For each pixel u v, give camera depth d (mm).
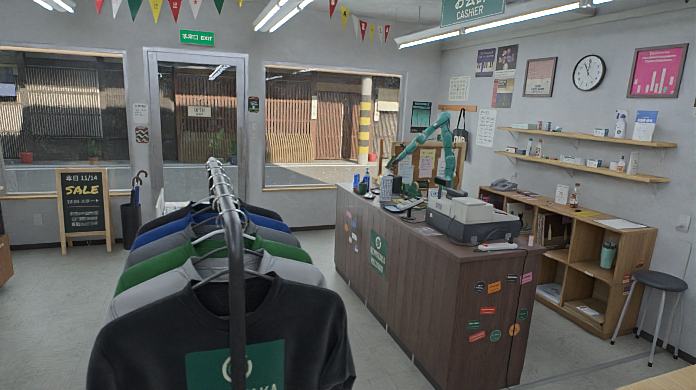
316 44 4834
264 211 1311
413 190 3453
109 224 4273
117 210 4483
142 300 768
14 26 3806
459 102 5138
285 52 4731
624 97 3167
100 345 659
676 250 2858
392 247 2857
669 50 2842
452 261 2190
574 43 3563
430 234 2442
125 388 691
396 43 5183
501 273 2243
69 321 2965
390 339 2938
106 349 660
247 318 728
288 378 804
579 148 3560
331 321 808
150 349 684
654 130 2967
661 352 2914
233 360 672
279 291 743
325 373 817
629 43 3112
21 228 4199
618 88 3209
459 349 2262
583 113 3509
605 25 3288
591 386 2519
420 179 4298
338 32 4893
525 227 4015
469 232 2334
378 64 5162
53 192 4282
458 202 2380
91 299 3297
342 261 3851
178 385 712
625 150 3177
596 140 3405
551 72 3796
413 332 2620
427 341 2462
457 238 2372
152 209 4609
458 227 2359
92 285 3537
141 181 4137
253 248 948
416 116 5517
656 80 2932
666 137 2893
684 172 2793
